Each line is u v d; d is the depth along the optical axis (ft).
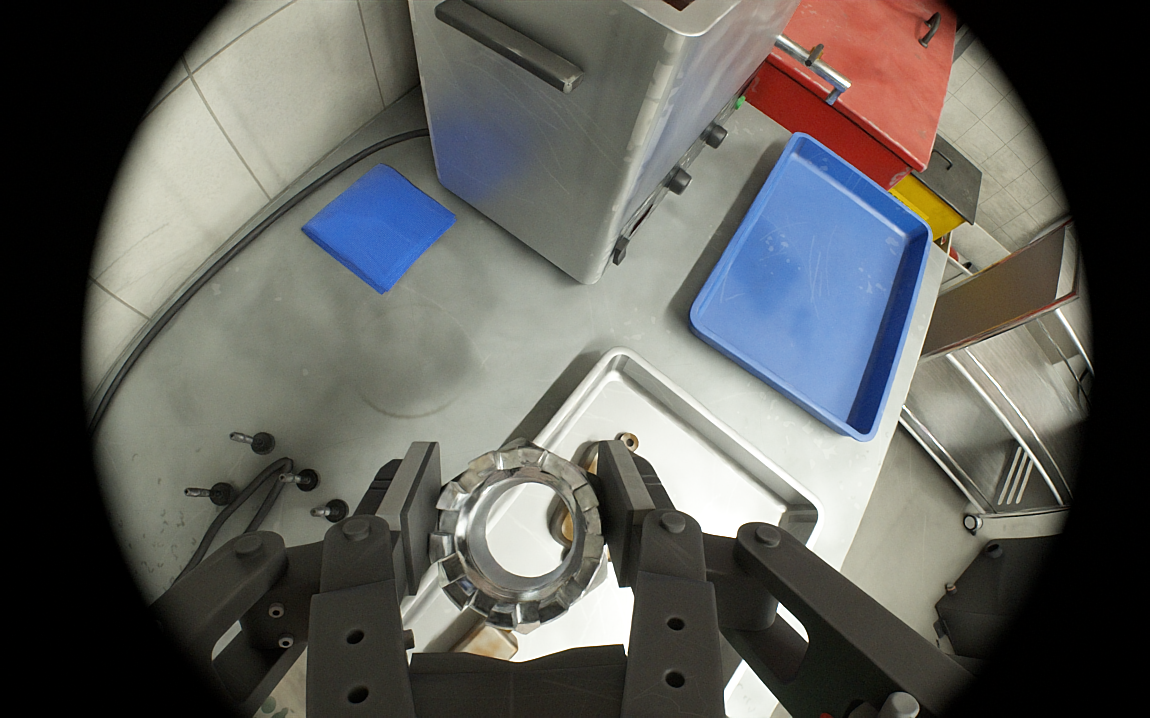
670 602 0.206
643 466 0.400
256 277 1.162
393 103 1.425
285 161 1.193
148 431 0.987
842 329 1.449
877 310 1.505
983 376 3.624
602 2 0.577
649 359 1.299
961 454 4.572
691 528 0.290
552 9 0.629
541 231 1.174
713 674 0.168
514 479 0.403
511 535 1.079
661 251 1.422
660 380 1.162
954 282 5.346
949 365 4.916
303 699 0.855
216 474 0.997
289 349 1.123
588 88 0.718
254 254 1.180
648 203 1.176
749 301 1.412
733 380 1.327
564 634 1.030
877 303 1.515
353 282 1.209
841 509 1.264
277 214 1.208
